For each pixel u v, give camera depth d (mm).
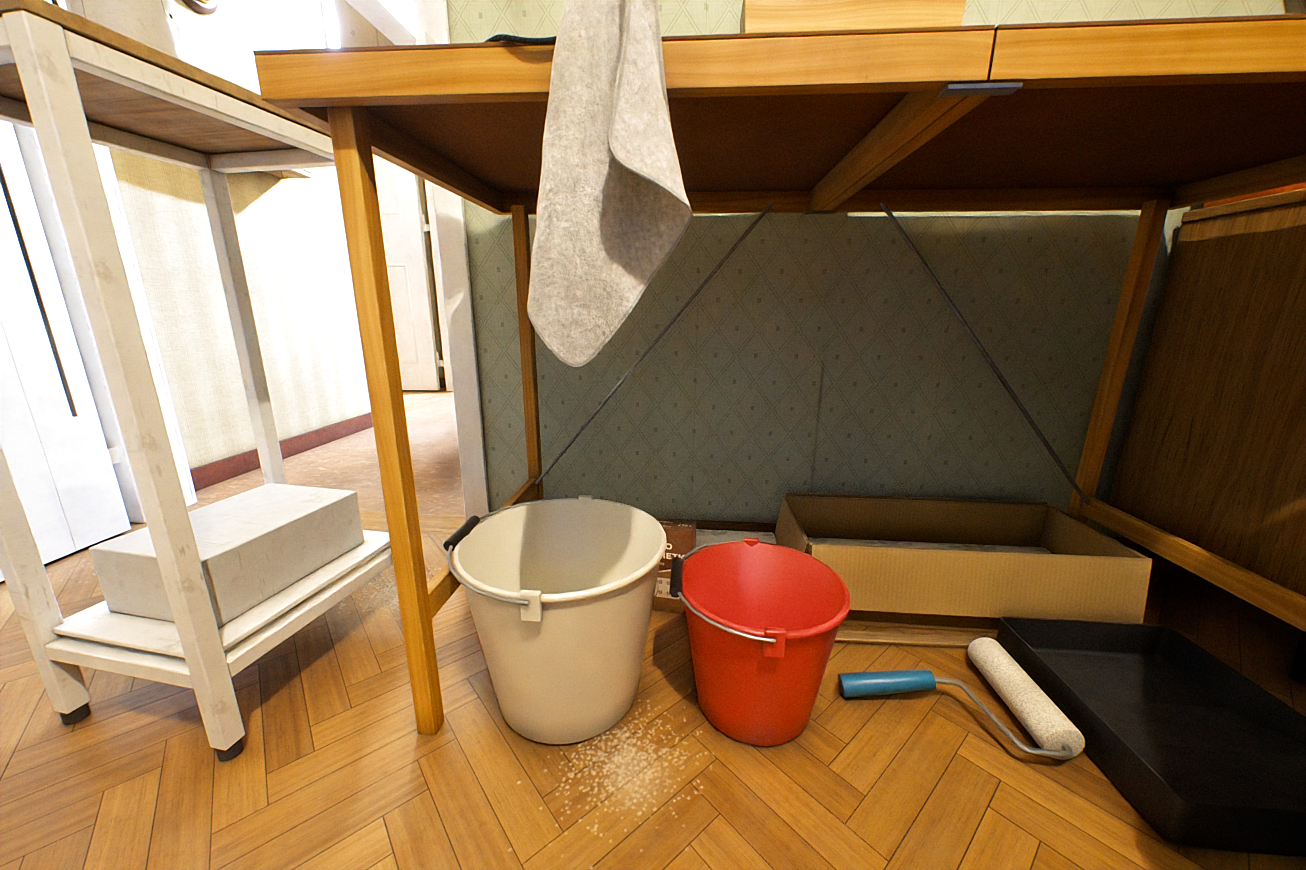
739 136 630
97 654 613
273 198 1769
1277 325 757
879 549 838
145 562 629
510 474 1173
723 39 405
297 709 692
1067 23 383
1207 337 859
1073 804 567
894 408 1060
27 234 1022
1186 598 978
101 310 467
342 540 826
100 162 1165
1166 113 548
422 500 1446
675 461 1131
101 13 544
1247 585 696
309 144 668
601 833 531
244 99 580
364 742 640
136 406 495
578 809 557
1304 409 721
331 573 772
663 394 1093
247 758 616
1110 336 930
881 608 850
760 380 1067
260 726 663
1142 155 694
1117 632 801
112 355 479
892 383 1046
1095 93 499
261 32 1702
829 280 1004
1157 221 854
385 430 543
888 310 1009
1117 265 954
